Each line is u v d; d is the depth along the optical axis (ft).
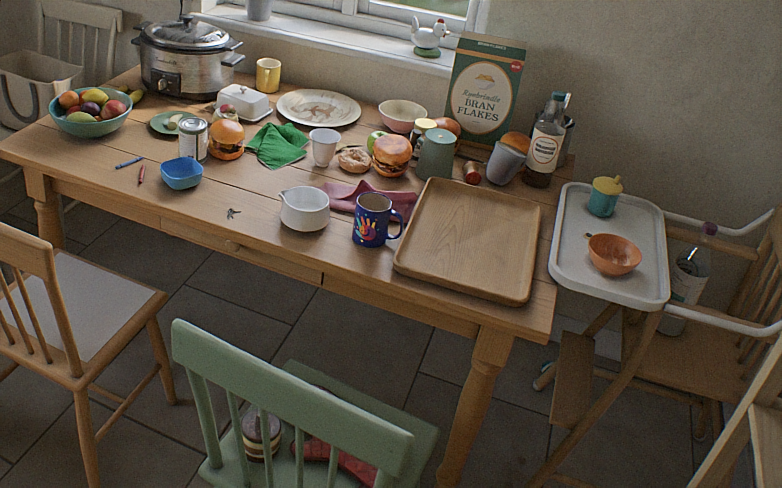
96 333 5.378
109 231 9.040
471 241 5.122
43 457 5.894
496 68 6.145
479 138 6.497
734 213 6.170
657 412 6.670
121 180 5.638
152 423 6.343
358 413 3.104
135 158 5.920
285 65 7.748
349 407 3.133
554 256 4.841
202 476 4.336
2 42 9.670
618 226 5.323
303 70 7.671
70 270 6.046
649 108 6.168
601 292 4.536
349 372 7.087
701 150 6.093
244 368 3.372
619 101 6.271
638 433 6.426
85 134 6.049
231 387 3.496
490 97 6.283
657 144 6.264
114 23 8.251
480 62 6.179
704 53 5.750
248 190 5.626
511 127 6.866
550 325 4.348
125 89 7.054
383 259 4.903
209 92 6.993
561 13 6.191
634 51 6.028
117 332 5.410
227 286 8.207
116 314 5.590
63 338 4.655
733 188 6.085
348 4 7.669
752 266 5.180
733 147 5.943
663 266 4.783
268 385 3.324
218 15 7.901
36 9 9.103
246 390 3.437
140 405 6.526
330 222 5.283
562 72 6.409
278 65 7.394
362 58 7.171
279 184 5.735
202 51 6.778
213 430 4.103
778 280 6.204
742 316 5.149
